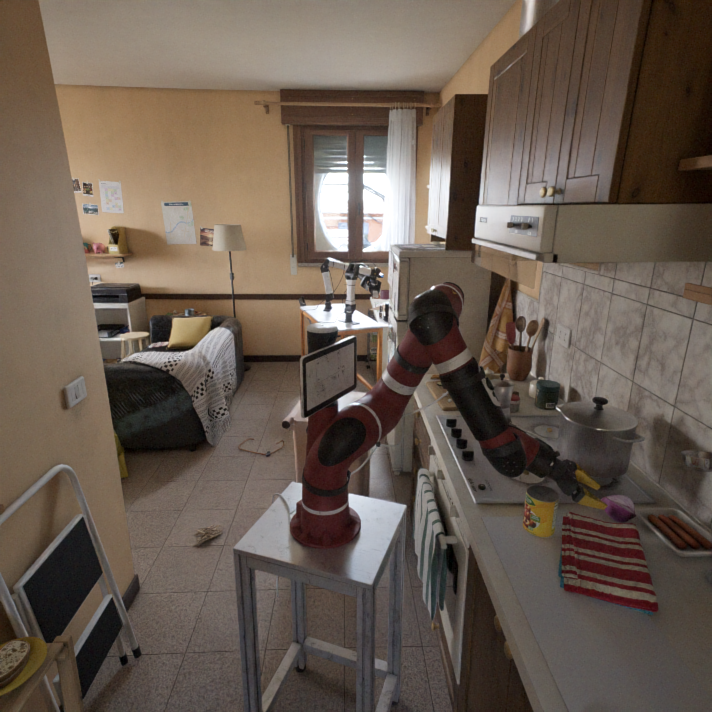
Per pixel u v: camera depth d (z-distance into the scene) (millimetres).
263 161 4896
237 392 4597
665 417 1420
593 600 1032
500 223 1433
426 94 4764
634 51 1034
